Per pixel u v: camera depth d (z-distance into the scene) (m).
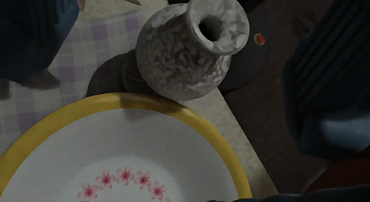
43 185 0.233
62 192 0.251
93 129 0.245
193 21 0.197
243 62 1.106
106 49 0.301
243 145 0.337
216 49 0.196
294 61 0.096
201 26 0.276
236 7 0.214
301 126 0.083
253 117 1.385
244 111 1.374
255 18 1.169
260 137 1.377
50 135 0.221
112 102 0.241
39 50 0.079
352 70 0.067
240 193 0.269
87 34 0.297
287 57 1.534
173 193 0.288
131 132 0.264
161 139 0.273
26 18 0.070
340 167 1.396
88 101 0.234
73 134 0.235
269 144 1.387
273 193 0.339
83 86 0.286
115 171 0.272
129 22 0.316
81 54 0.291
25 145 0.212
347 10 0.073
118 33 0.309
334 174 1.368
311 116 0.079
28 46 0.074
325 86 0.074
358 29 0.066
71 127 0.231
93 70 0.292
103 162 0.269
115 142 0.265
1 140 0.252
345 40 0.070
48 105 0.271
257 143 1.365
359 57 0.064
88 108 0.234
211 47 0.195
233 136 0.335
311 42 0.088
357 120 0.078
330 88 0.073
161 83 0.232
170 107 0.259
